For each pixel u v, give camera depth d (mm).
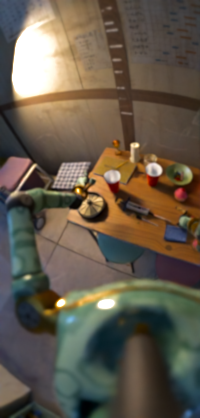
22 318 218
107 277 1183
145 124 786
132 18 309
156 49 407
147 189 830
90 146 1135
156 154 939
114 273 1188
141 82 580
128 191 846
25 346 969
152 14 266
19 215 310
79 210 841
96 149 1139
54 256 1344
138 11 271
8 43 489
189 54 363
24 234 295
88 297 216
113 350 161
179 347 139
